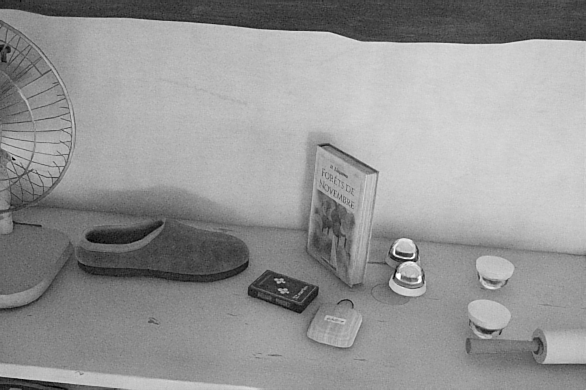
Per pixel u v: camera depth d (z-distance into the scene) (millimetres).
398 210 1246
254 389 862
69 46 1150
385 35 491
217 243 1089
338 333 946
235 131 1198
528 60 1124
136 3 493
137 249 1054
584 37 503
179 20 514
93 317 970
